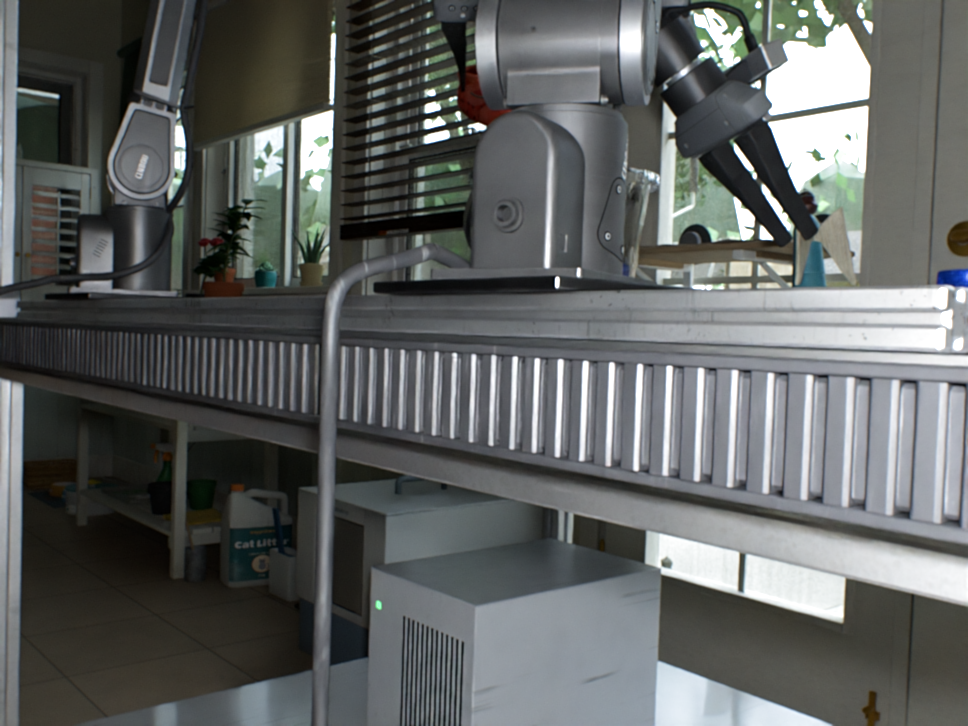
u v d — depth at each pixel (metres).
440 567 1.280
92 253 0.911
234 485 2.865
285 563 2.720
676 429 0.307
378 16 2.896
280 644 2.347
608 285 0.409
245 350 0.539
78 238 0.907
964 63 1.620
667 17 0.926
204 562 2.896
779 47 0.935
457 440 0.389
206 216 3.966
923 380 0.242
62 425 4.639
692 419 0.298
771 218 1.001
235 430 0.639
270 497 2.929
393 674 1.233
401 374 0.421
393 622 1.234
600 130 0.455
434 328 0.471
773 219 1.001
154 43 0.920
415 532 2.077
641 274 1.949
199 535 2.991
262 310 0.621
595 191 0.456
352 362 0.452
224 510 2.884
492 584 1.202
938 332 0.281
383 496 2.233
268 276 3.540
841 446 0.259
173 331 0.618
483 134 0.444
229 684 2.075
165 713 1.348
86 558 3.127
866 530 0.300
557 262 0.431
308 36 3.206
